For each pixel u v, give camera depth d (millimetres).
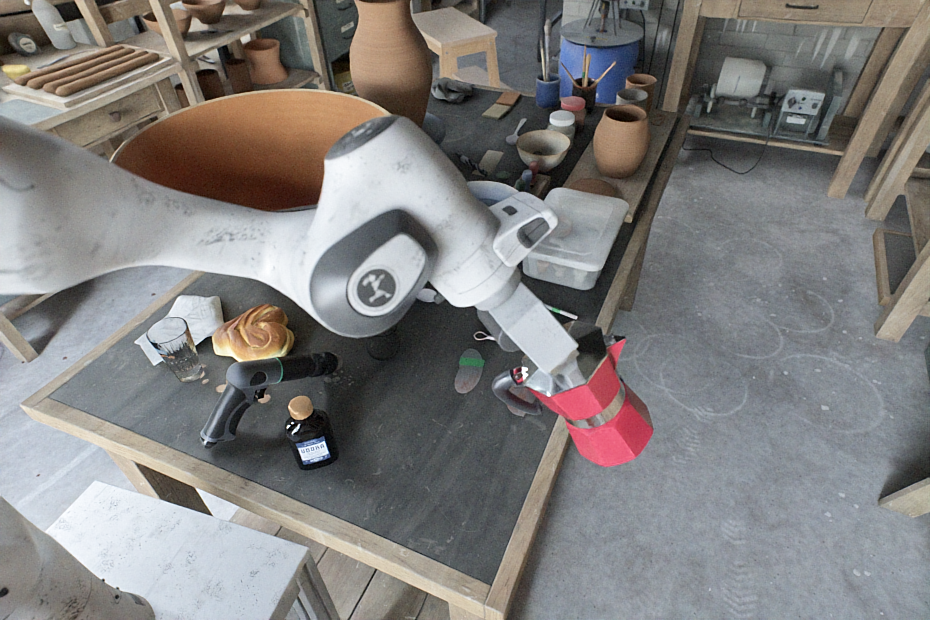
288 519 866
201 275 1288
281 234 521
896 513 1672
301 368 985
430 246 469
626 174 1516
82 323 2304
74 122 2063
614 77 2988
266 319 1111
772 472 1765
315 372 1014
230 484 903
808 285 2393
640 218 1421
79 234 362
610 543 1609
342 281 435
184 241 479
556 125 1703
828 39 2993
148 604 811
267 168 1364
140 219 437
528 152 1635
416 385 1040
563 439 949
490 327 581
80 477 1801
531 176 1462
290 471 918
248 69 3161
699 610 1483
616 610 1484
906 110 3060
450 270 504
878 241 2527
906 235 2558
